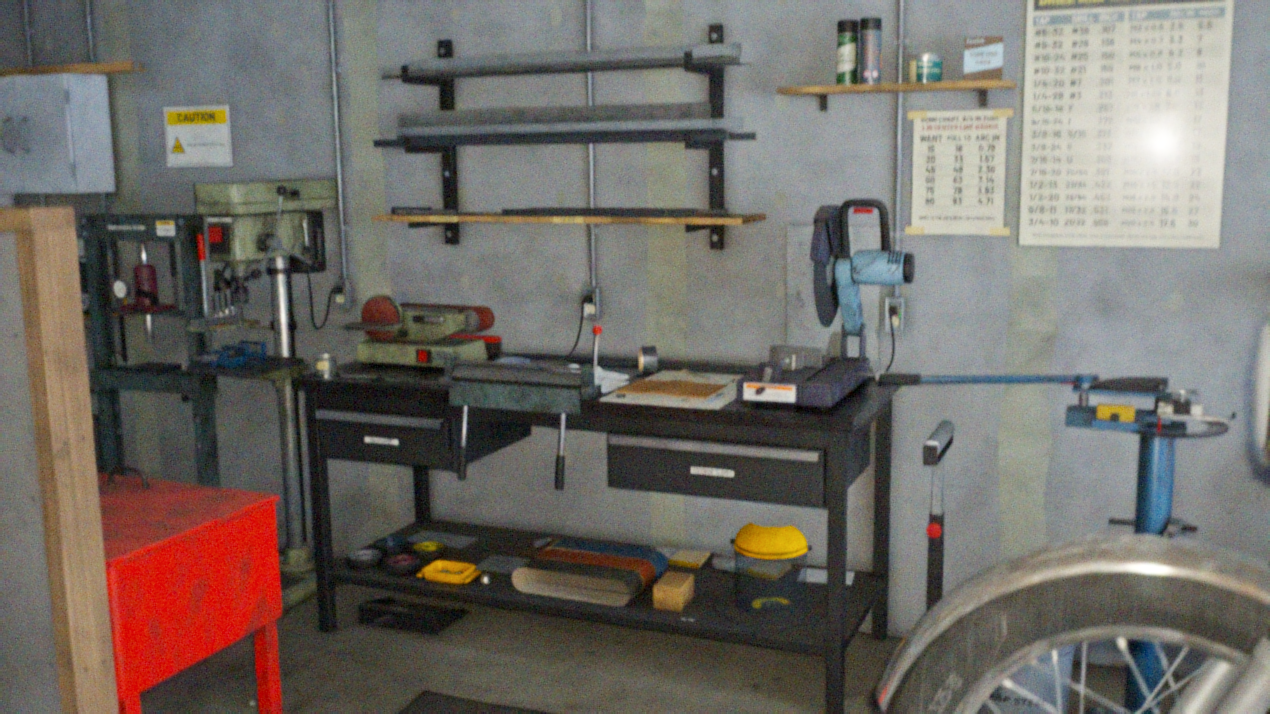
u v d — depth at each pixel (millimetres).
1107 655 3847
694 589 3967
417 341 4246
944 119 3785
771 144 4021
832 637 3482
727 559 4186
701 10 4045
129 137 5101
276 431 5032
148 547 2369
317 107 4706
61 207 2095
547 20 4269
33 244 2048
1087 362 3735
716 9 4024
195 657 2506
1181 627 1422
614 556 4044
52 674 2199
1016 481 3875
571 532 4550
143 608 2367
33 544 2166
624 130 3983
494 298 4526
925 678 1552
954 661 1533
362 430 4026
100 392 4921
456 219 4185
